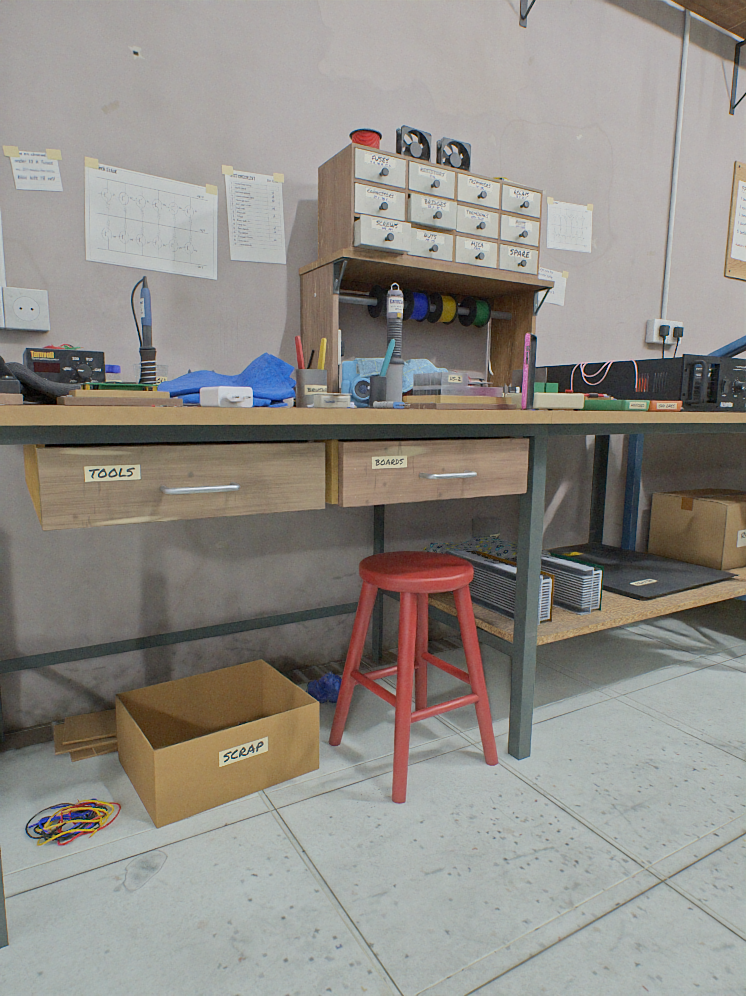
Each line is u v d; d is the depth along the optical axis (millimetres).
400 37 1794
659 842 1160
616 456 2506
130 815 1219
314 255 1754
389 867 1089
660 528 2514
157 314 1568
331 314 1584
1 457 1441
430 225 1608
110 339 1522
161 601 1671
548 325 2228
